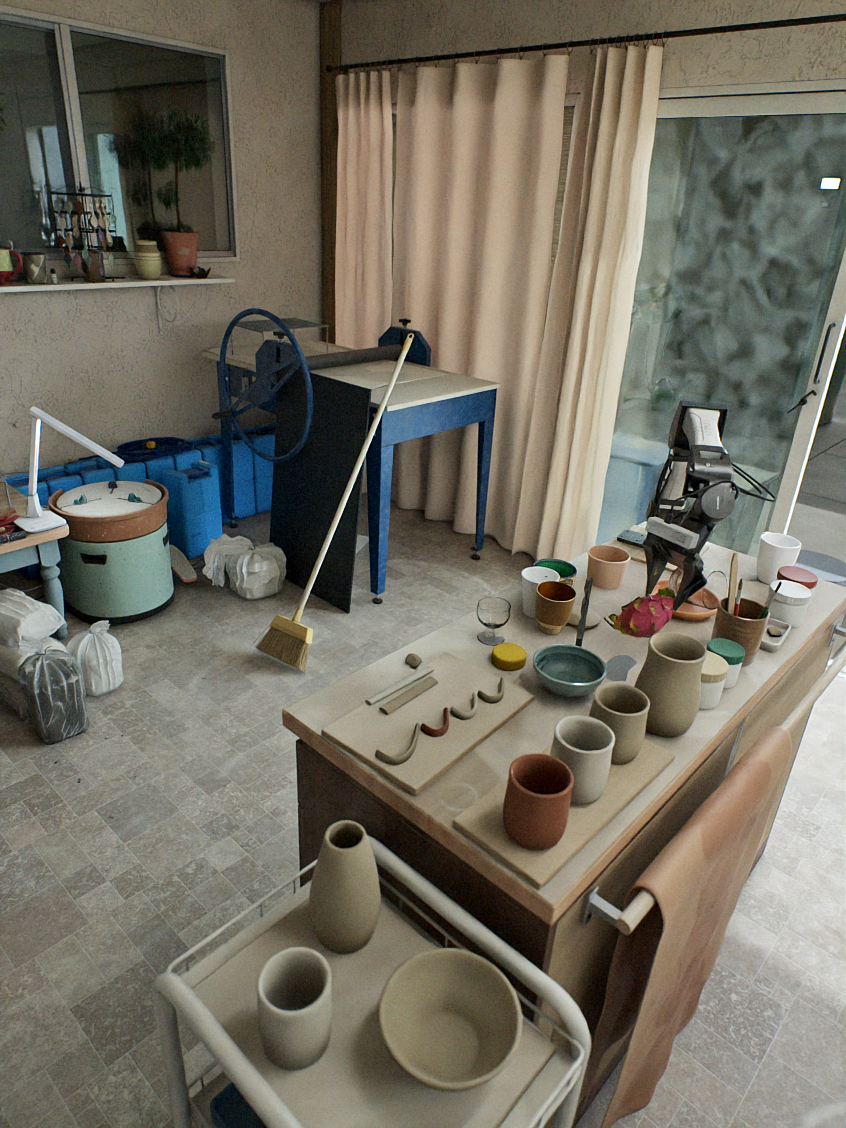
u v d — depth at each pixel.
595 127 2.927
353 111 3.728
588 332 3.147
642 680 1.230
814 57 2.462
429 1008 0.925
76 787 2.238
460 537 4.044
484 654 1.438
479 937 0.977
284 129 3.889
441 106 3.427
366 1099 0.847
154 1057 1.556
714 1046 1.634
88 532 2.863
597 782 1.050
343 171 3.904
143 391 3.799
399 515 4.282
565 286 3.275
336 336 4.279
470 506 3.931
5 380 3.313
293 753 2.420
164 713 2.572
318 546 3.293
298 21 3.751
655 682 1.205
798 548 1.720
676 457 1.641
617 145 2.843
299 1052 0.853
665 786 1.132
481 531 3.740
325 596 3.326
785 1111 1.522
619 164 2.872
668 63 2.769
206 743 2.443
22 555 2.716
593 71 2.910
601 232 3.034
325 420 3.105
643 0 2.765
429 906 1.129
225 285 3.937
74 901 1.884
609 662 1.433
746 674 1.420
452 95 3.392
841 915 1.959
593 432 3.404
